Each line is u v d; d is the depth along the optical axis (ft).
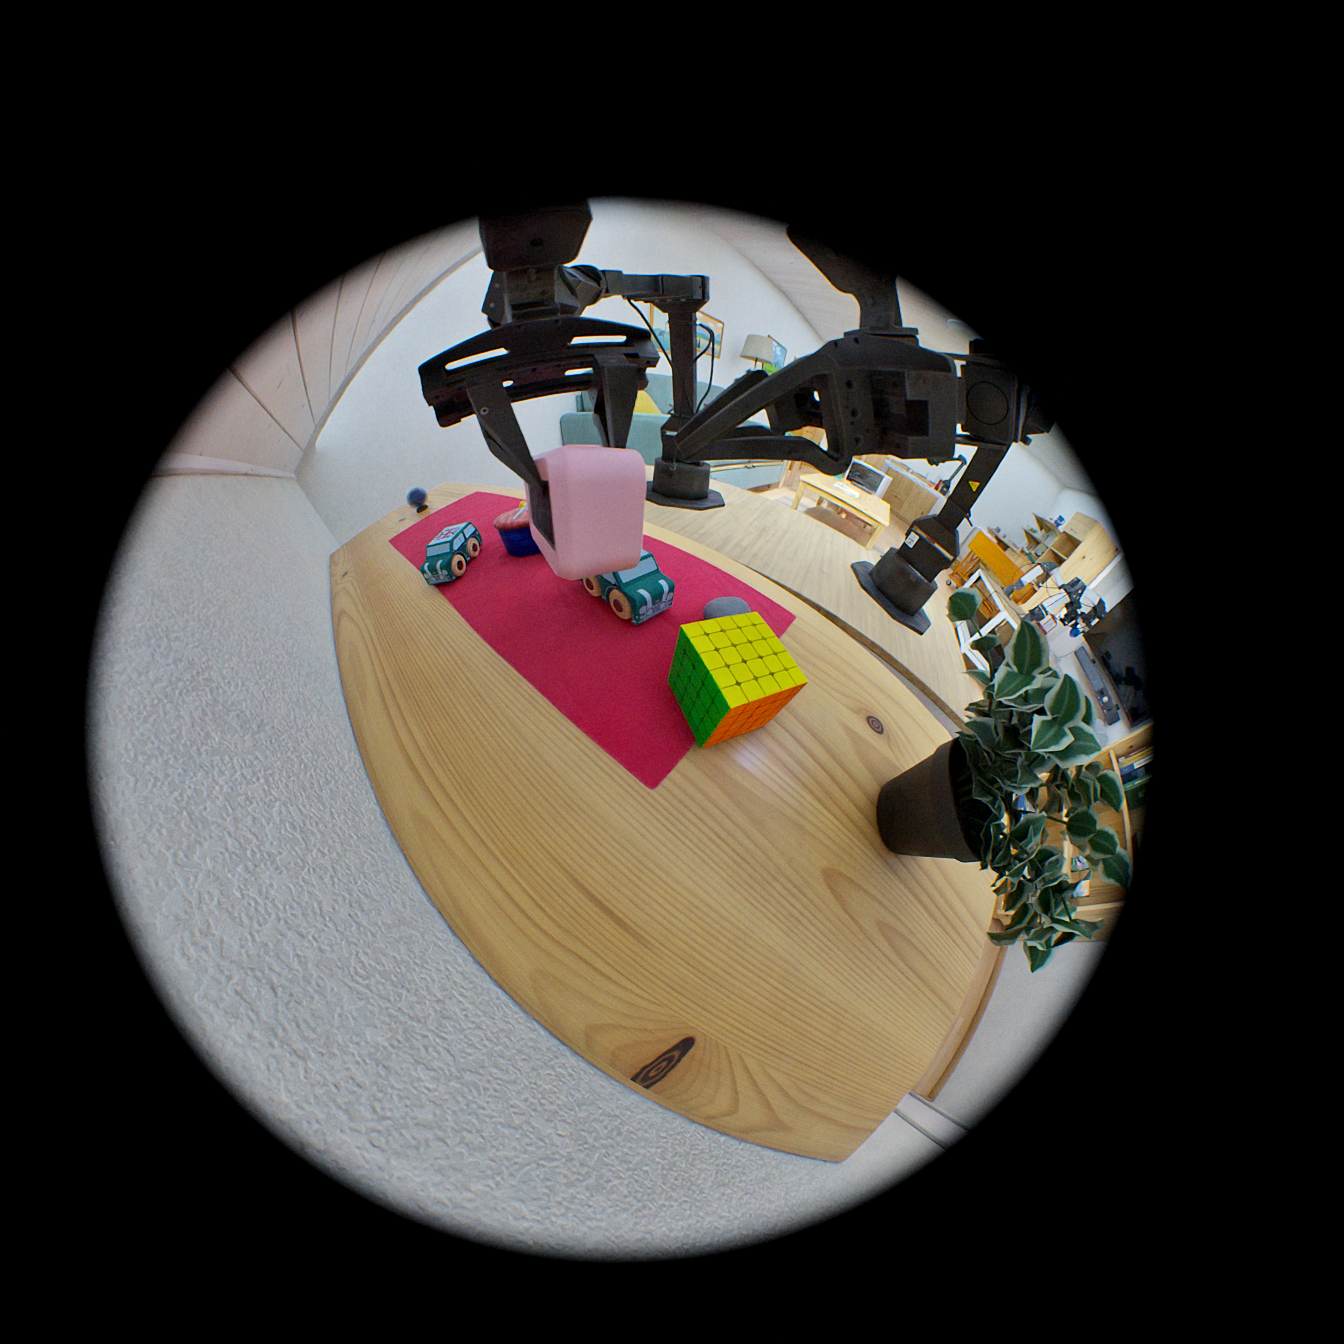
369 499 2.283
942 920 0.357
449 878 0.496
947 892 0.390
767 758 0.605
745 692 0.440
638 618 0.722
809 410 0.245
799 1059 0.275
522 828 0.549
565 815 0.562
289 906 0.166
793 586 1.082
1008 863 0.168
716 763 0.604
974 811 0.291
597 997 0.395
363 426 1.387
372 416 1.362
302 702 0.464
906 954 0.345
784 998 0.363
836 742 0.616
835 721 0.643
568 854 0.528
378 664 0.769
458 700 0.687
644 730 0.638
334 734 0.555
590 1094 0.239
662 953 0.436
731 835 0.535
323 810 0.358
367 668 0.765
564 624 0.786
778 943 0.425
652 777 0.591
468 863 0.513
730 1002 0.375
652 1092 0.275
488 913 0.468
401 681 0.727
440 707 0.680
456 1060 0.180
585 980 0.412
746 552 1.196
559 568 0.415
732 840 0.531
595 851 0.530
